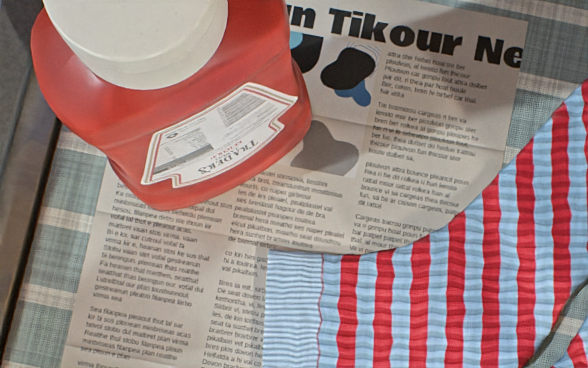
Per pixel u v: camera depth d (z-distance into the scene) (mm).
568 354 431
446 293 436
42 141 461
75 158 446
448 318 435
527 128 450
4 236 456
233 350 438
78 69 308
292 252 440
